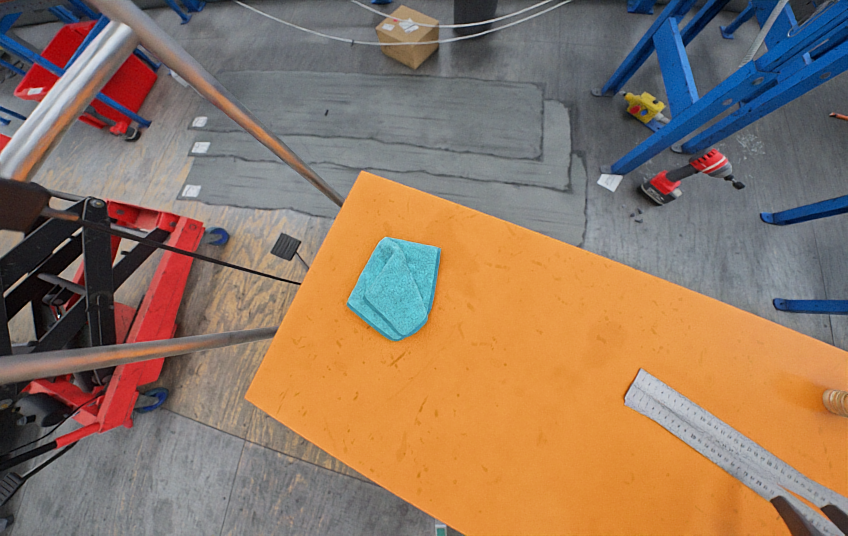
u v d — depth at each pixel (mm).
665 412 238
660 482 225
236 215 977
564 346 266
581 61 996
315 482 709
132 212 831
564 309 276
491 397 261
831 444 214
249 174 1019
